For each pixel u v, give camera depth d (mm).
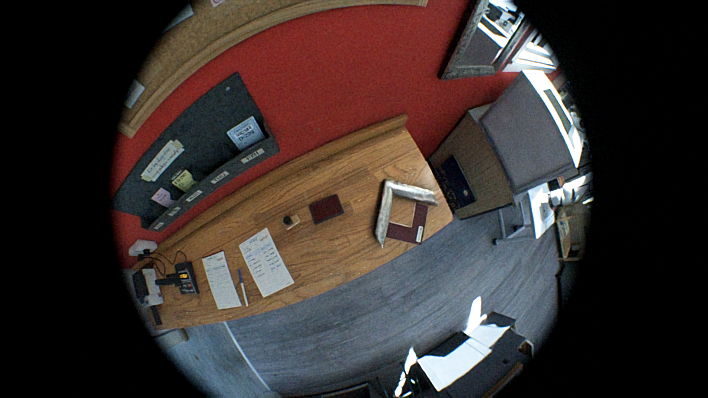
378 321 1304
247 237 586
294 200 621
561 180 1307
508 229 1486
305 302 1337
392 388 1085
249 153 380
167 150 236
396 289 1375
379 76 408
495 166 830
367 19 234
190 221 530
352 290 1373
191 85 179
